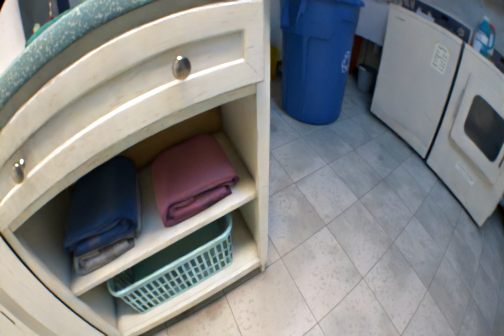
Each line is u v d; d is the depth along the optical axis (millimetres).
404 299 784
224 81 337
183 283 687
